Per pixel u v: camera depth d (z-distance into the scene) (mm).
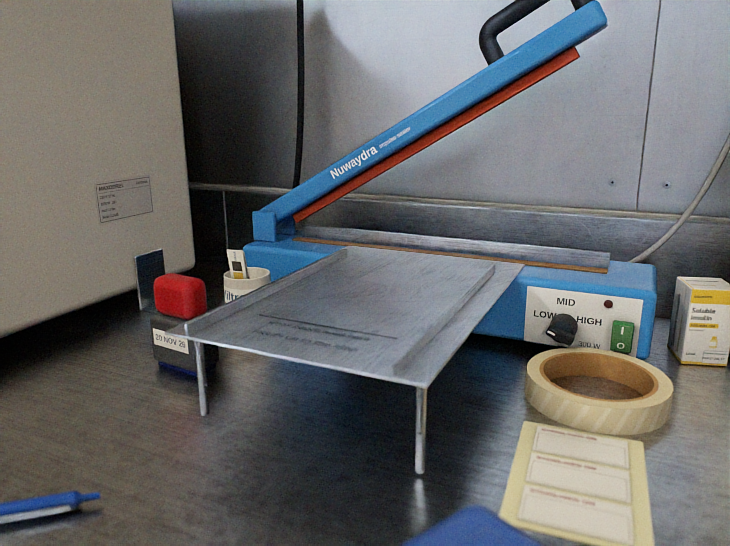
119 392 450
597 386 456
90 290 569
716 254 562
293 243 629
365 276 501
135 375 479
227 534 301
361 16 674
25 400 439
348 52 691
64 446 380
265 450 374
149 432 395
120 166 585
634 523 306
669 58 557
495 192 659
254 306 429
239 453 371
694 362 491
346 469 354
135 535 301
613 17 568
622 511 314
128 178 595
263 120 764
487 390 450
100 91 554
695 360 490
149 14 597
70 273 547
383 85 683
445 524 259
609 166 602
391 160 571
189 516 315
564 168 621
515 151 638
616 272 515
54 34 506
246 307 427
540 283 498
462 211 659
